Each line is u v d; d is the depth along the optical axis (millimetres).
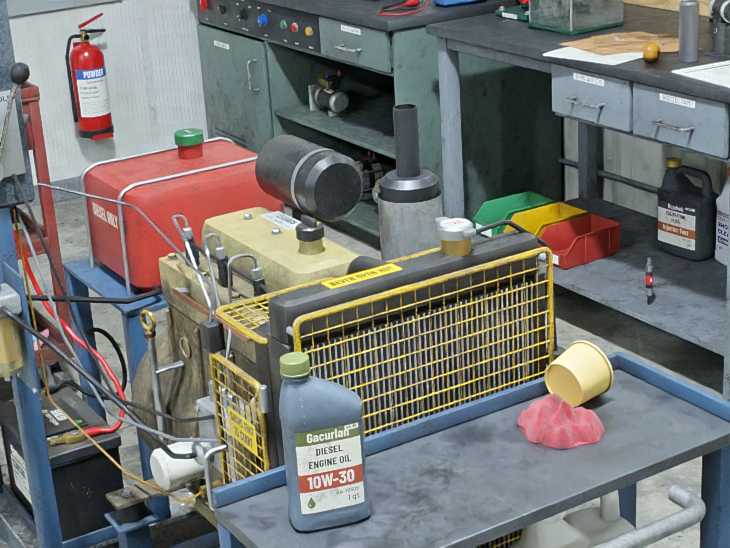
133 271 2863
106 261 2993
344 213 2504
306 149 2523
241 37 5622
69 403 3052
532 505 1821
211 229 2519
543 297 2115
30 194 2550
